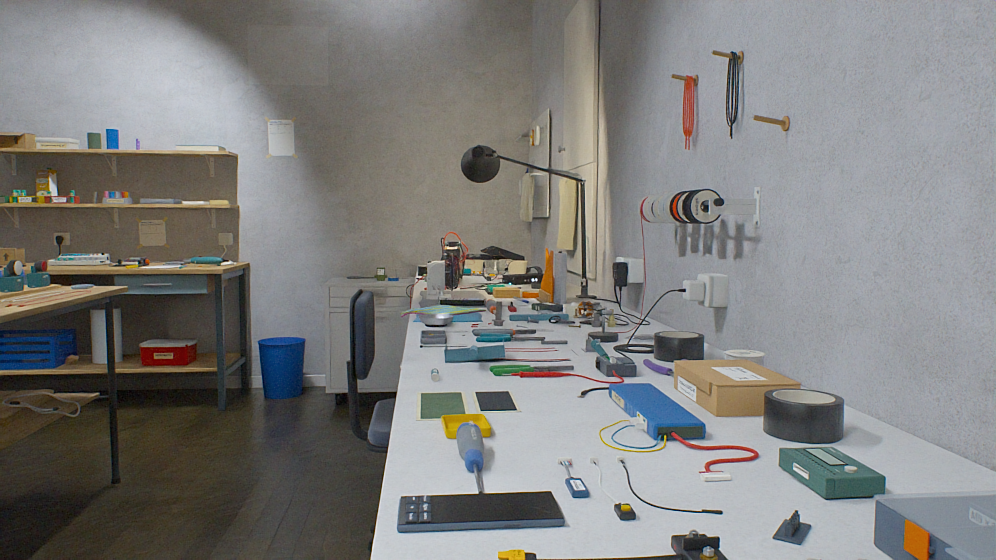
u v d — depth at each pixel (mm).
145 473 3041
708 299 1640
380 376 4095
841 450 942
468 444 880
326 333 4045
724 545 666
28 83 4322
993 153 873
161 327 4510
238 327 4556
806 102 1300
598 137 2858
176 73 4400
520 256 4146
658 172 2126
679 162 1950
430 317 2059
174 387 4539
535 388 1280
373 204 4579
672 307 2011
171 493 2822
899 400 1049
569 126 3314
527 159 4654
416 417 1086
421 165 4590
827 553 651
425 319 1984
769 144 1440
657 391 1162
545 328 1981
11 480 2955
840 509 750
